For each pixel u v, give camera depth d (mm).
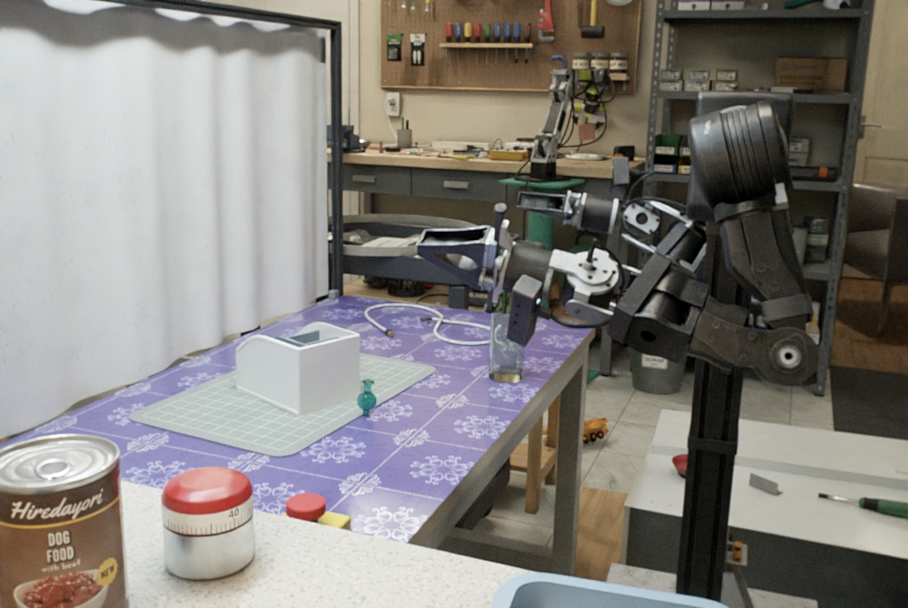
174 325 1579
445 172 3968
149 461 1174
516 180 3619
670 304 945
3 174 1189
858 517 1896
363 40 4603
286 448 1219
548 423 2800
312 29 1901
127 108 1396
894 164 5798
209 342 1670
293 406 1345
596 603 565
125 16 1373
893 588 1757
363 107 4681
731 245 931
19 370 1247
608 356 3871
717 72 3623
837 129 3879
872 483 2049
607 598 563
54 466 528
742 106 1002
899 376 3990
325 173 2036
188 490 602
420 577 617
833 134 3889
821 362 3680
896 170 5799
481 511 2349
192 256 1609
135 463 1167
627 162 1394
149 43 1426
